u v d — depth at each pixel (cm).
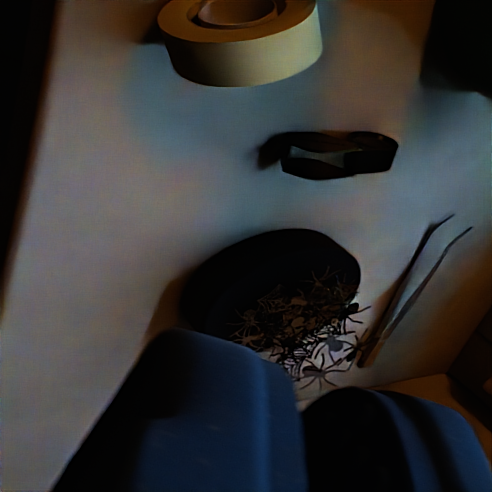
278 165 34.9
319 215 39.1
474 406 59.4
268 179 35.2
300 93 32.7
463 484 5.7
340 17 31.2
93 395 39.0
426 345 56.5
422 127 38.9
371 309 48.5
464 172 43.7
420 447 6.0
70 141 28.2
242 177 34.2
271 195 36.1
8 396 35.7
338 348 35.5
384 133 37.5
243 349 6.1
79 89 27.1
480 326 59.5
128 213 32.0
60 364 36.1
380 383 56.6
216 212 34.8
